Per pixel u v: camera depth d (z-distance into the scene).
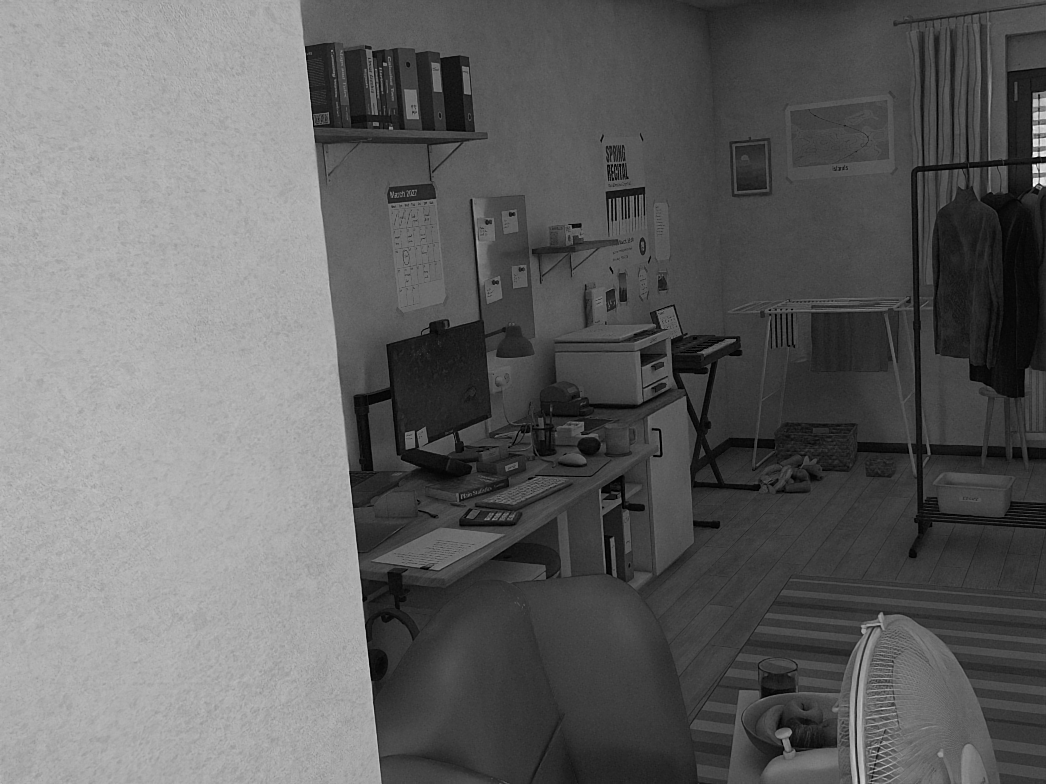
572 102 4.946
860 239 6.369
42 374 0.675
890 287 6.340
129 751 0.737
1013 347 4.457
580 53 5.013
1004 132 5.928
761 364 6.769
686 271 6.247
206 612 0.798
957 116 5.799
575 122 4.975
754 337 6.759
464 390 3.548
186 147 0.776
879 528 5.146
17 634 0.661
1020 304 4.385
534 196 4.638
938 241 4.811
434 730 1.267
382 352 3.701
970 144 5.794
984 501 4.676
